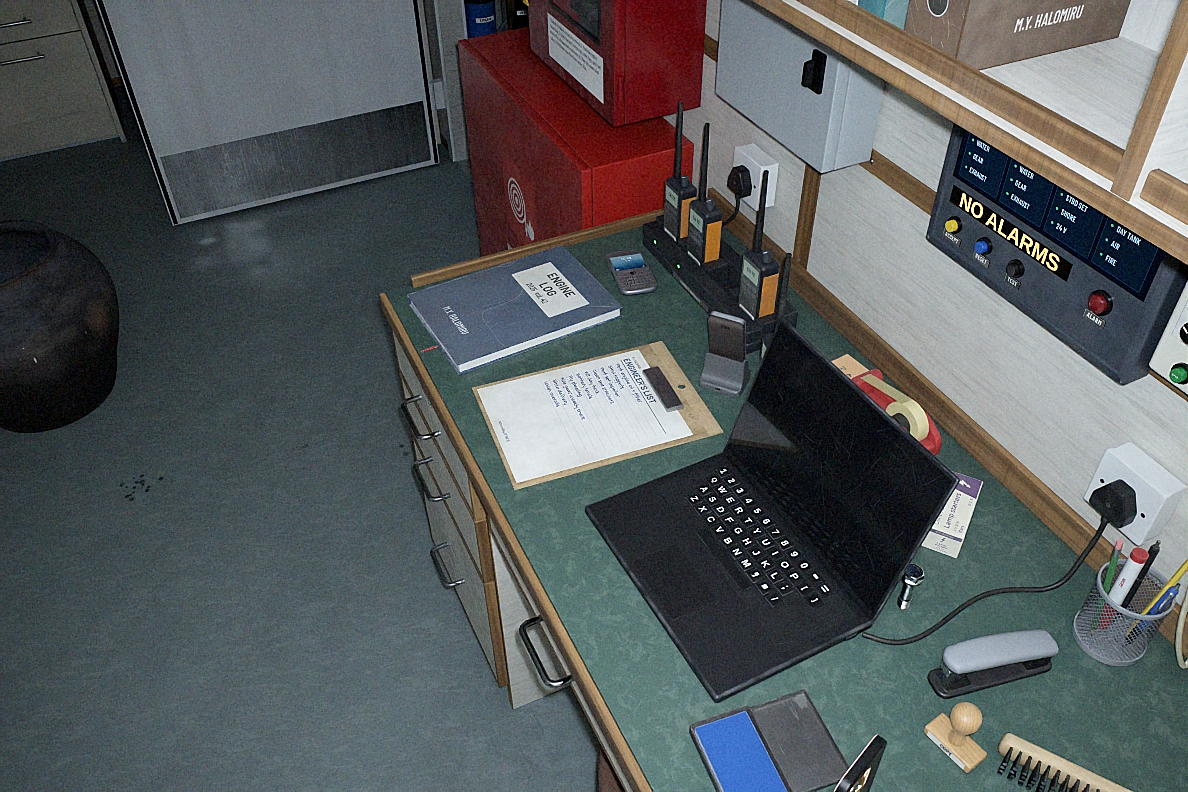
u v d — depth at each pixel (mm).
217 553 2254
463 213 3342
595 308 1639
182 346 2828
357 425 2566
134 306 2978
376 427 2559
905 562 1123
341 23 3132
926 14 926
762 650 1147
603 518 1303
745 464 1351
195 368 2752
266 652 2053
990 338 1317
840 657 1156
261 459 2479
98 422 2593
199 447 2515
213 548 2265
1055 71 929
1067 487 1268
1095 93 893
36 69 3497
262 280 3068
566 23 1839
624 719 1102
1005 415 1335
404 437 2529
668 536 1278
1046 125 815
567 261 1744
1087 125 847
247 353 2798
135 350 2818
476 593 1788
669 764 1061
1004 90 847
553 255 1759
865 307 1557
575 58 1849
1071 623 1185
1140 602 1188
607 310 1634
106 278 2526
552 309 1639
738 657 1141
